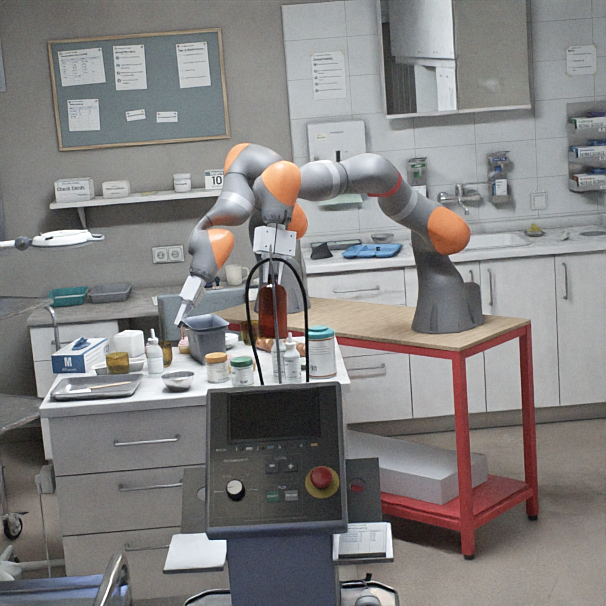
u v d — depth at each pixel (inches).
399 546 185.45
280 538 89.69
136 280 247.01
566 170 246.31
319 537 89.55
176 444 160.58
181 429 160.24
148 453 160.64
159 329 246.49
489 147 244.79
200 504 94.53
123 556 106.83
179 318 179.98
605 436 227.65
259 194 162.16
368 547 88.45
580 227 245.99
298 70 240.38
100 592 98.97
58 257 245.47
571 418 237.69
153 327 246.36
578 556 177.27
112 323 226.22
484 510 181.40
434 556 180.96
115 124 240.70
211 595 98.94
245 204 184.83
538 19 240.58
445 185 245.81
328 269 226.42
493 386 232.95
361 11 238.83
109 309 228.55
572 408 237.33
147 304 230.51
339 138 238.38
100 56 238.12
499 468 215.21
